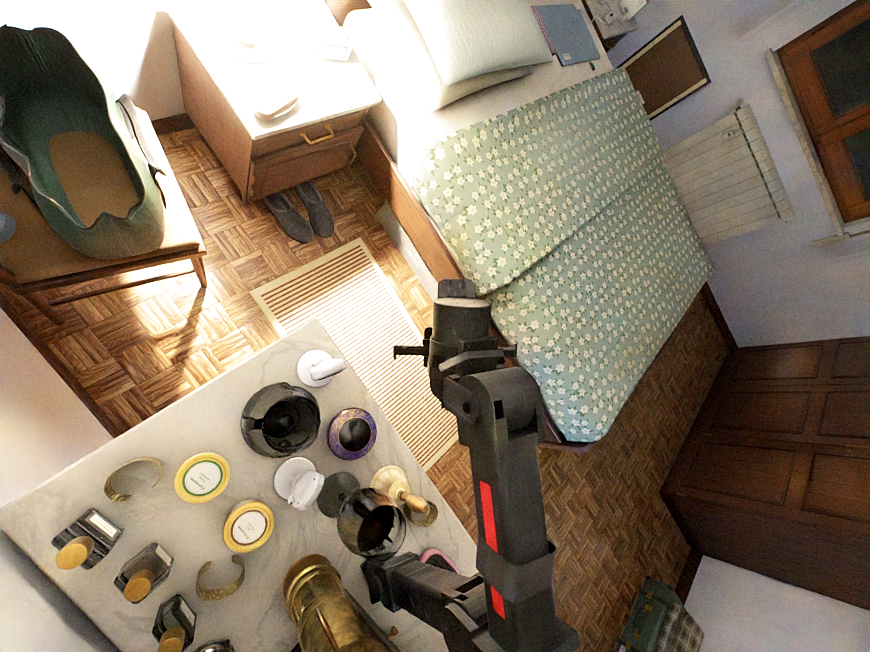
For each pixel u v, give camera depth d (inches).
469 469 72.19
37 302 36.80
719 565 98.54
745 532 87.43
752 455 94.08
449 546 30.51
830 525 72.49
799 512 77.38
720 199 111.41
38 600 18.48
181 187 54.54
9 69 30.13
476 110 57.51
